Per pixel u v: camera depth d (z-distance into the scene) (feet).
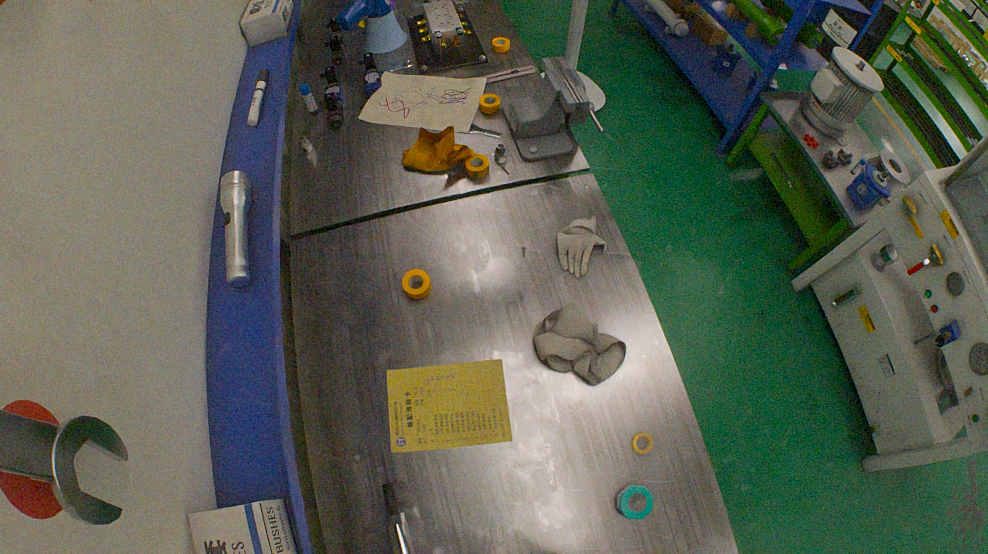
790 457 4.531
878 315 4.107
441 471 2.122
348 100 3.321
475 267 2.639
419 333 2.452
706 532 1.958
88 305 0.799
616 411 2.268
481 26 3.817
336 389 2.296
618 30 8.265
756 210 6.184
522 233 2.749
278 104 1.944
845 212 4.267
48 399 0.581
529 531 1.991
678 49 7.014
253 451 1.233
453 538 1.969
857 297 4.440
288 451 1.207
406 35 3.730
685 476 2.102
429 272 2.621
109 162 0.940
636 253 5.781
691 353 5.163
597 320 2.499
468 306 2.528
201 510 1.050
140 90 1.104
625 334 2.463
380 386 2.313
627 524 1.999
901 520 3.932
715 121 7.057
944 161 5.948
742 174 6.507
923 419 3.397
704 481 2.085
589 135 6.737
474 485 2.094
